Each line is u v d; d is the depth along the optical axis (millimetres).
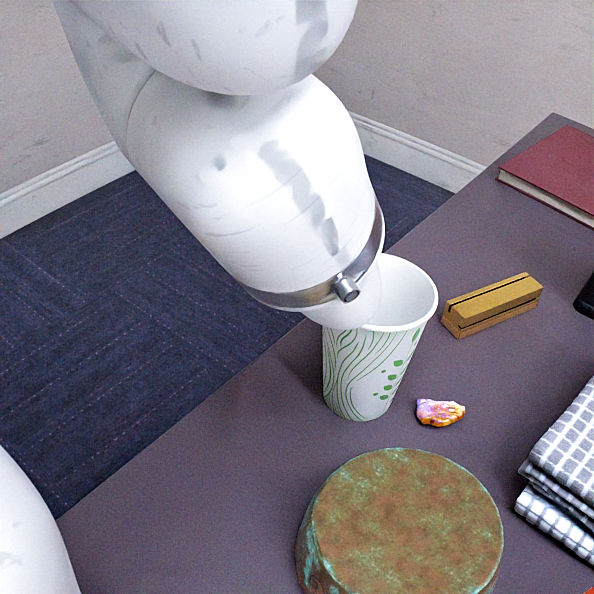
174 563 389
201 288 1965
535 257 669
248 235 233
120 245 2098
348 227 262
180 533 406
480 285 626
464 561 356
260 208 224
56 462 1451
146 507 419
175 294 1935
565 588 386
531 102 2137
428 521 377
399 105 2484
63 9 215
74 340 1758
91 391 1627
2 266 1975
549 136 862
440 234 687
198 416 482
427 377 529
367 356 433
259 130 217
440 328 575
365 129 2622
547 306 609
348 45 2487
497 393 519
